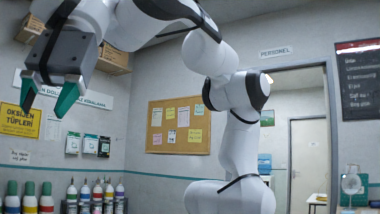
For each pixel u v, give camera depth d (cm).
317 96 428.3
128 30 42.3
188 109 252.5
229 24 244.1
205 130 236.7
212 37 52.4
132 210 273.8
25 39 191.2
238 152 64.6
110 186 259.0
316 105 426.8
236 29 238.3
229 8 219.2
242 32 233.8
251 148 66.1
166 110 269.2
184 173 242.7
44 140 213.0
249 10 219.8
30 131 201.2
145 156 276.5
